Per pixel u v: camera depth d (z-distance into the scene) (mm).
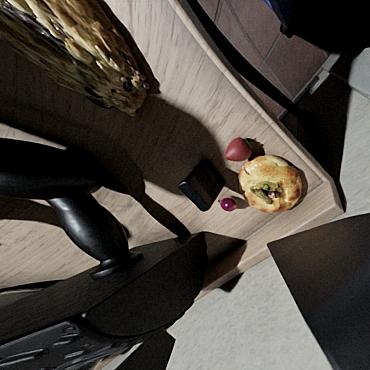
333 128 382
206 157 230
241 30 895
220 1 872
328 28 868
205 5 882
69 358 188
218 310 281
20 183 212
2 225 323
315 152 349
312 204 230
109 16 176
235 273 292
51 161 217
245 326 216
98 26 169
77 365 201
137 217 303
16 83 215
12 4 167
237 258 297
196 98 193
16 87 217
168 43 175
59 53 177
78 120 224
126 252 254
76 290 228
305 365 145
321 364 137
